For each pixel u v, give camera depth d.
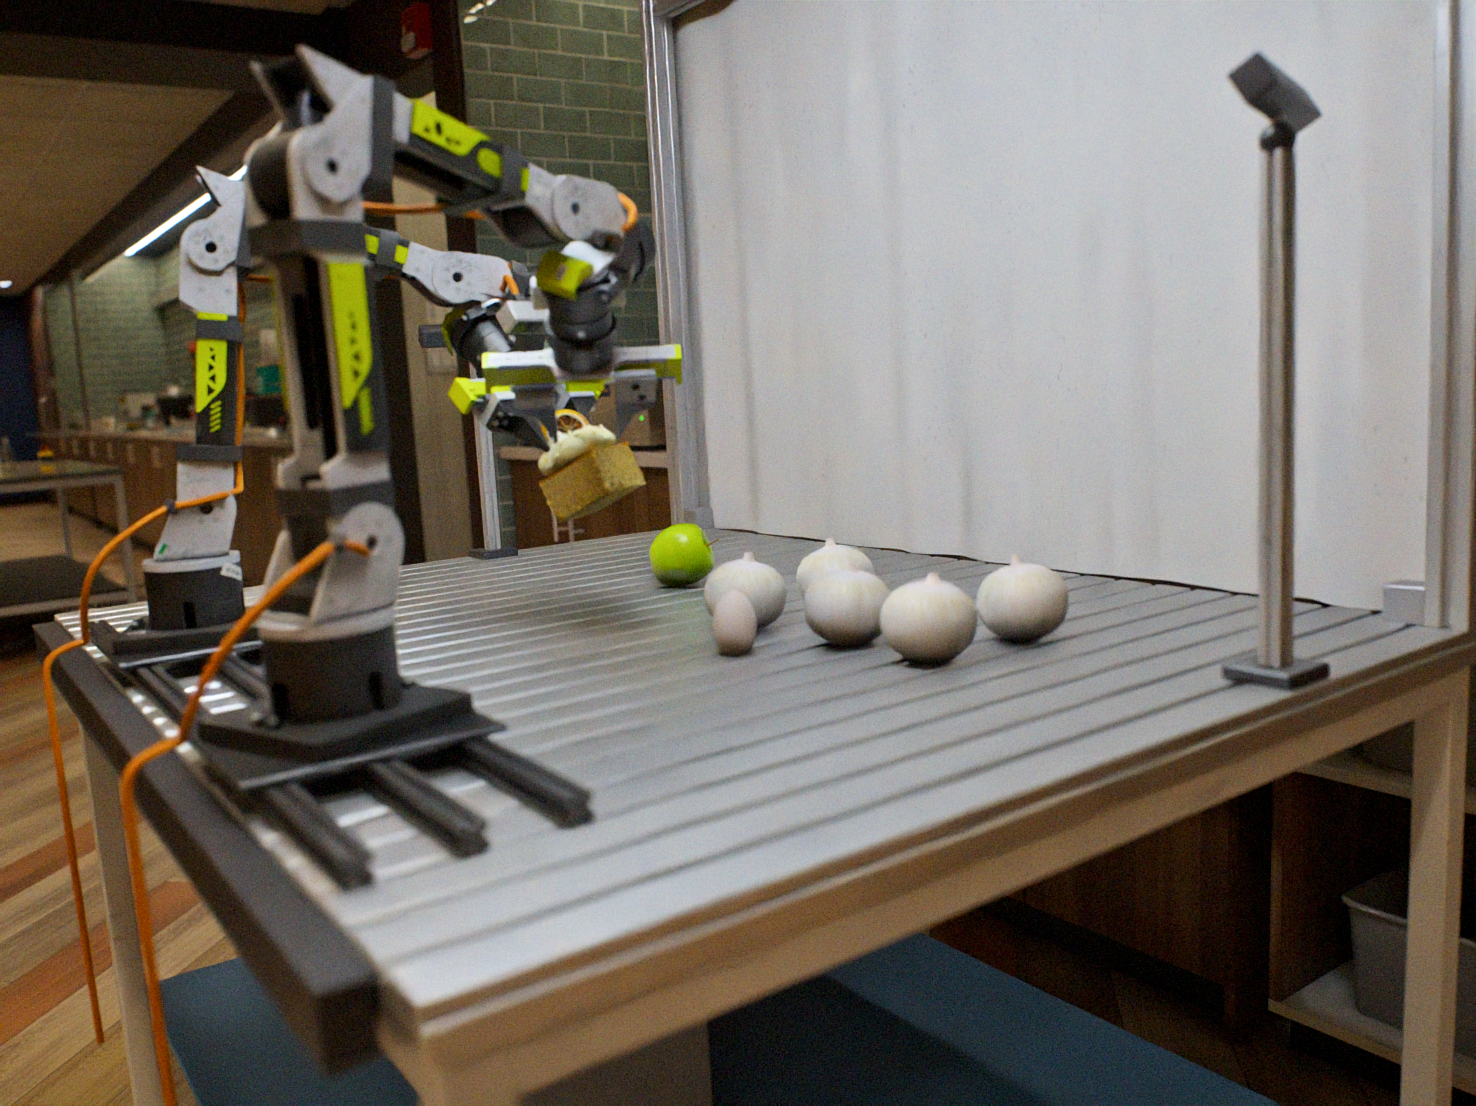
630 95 3.748
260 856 0.723
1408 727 1.582
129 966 1.667
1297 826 1.725
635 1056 1.275
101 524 10.707
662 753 0.872
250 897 0.664
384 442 0.880
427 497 5.092
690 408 2.131
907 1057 1.433
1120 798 0.807
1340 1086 1.697
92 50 4.098
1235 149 1.265
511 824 0.746
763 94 1.894
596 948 0.584
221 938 2.374
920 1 1.603
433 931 0.604
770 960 0.656
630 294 3.808
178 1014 1.623
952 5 1.559
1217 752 0.869
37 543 9.833
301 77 0.855
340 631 0.843
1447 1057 1.166
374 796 0.812
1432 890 1.138
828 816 0.733
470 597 1.568
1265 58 0.850
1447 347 1.072
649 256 1.128
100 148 6.363
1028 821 0.754
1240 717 0.890
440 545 5.143
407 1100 1.399
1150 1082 1.354
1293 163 0.916
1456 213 1.058
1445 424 1.082
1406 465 1.168
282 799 0.753
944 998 1.563
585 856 0.696
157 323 10.821
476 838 0.699
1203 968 1.820
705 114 2.020
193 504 1.217
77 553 8.978
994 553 1.612
